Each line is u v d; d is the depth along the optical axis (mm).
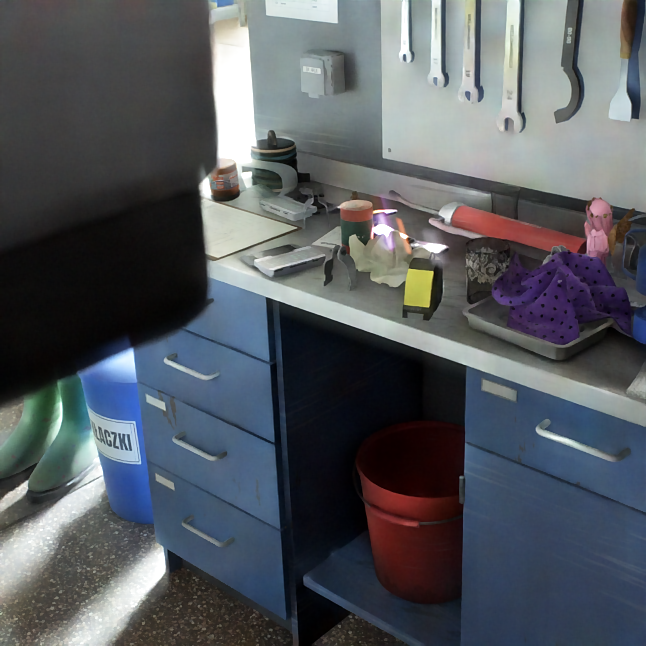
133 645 2365
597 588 1652
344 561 2294
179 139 157
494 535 1764
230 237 2094
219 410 2178
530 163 2021
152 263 162
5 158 136
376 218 2073
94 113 144
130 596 2517
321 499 2231
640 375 1514
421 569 2109
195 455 2296
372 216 1968
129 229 157
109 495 2806
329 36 2268
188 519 2373
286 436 2089
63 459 2906
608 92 1864
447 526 2051
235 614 2445
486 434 1700
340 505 2289
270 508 2173
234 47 8804
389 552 2126
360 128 2296
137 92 149
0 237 140
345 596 2190
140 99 150
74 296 152
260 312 1982
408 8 2080
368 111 2265
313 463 2178
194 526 2397
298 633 2296
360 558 2301
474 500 1768
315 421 2146
